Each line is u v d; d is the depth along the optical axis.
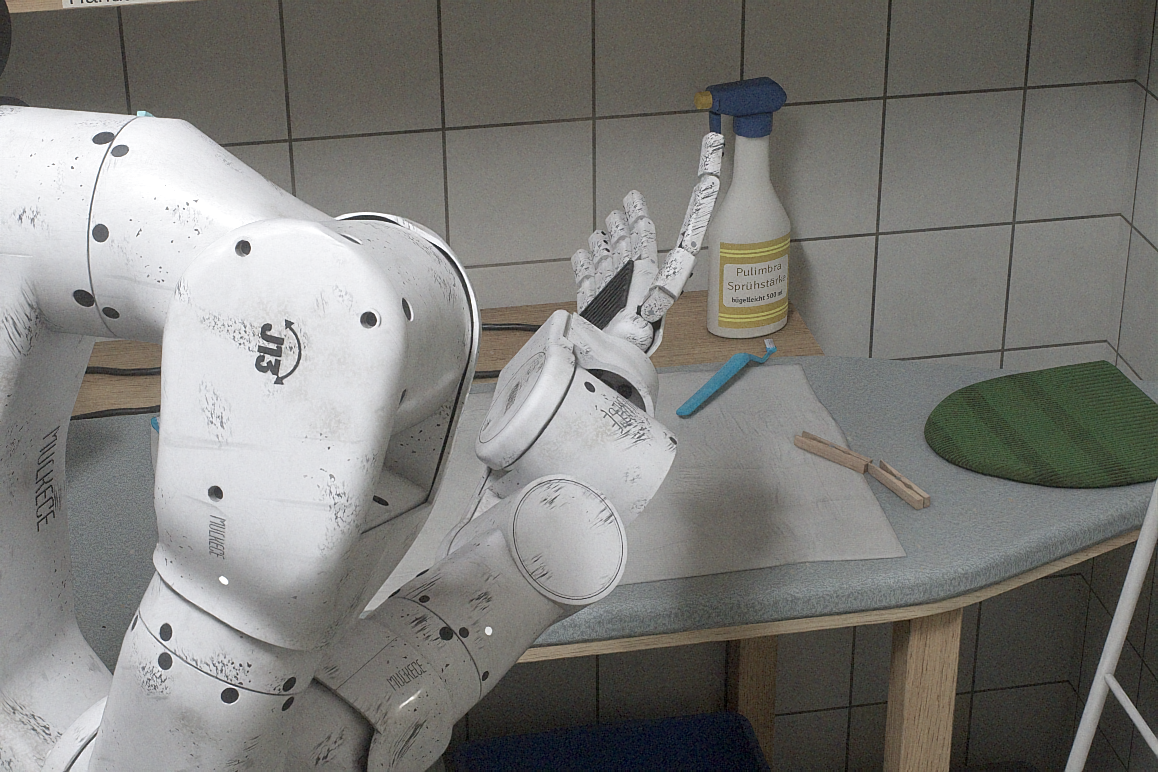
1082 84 2.268
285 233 0.918
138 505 1.855
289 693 0.995
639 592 1.729
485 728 2.497
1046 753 2.664
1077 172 2.313
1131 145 2.300
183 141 0.977
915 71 2.227
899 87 2.232
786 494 1.861
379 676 1.149
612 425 1.281
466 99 2.155
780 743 2.583
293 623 0.962
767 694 2.480
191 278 0.928
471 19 2.119
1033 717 2.635
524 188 2.208
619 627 1.718
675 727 2.427
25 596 1.081
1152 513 1.679
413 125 2.157
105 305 0.970
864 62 2.213
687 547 1.779
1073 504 1.843
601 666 2.488
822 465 1.904
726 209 2.131
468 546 1.230
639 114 2.194
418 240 1.016
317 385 0.918
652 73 2.177
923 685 1.828
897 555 1.771
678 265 1.376
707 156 1.408
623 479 1.280
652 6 2.146
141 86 2.090
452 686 1.177
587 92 2.174
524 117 2.174
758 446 1.936
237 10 2.074
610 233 1.506
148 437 1.962
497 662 1.201
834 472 1.892
